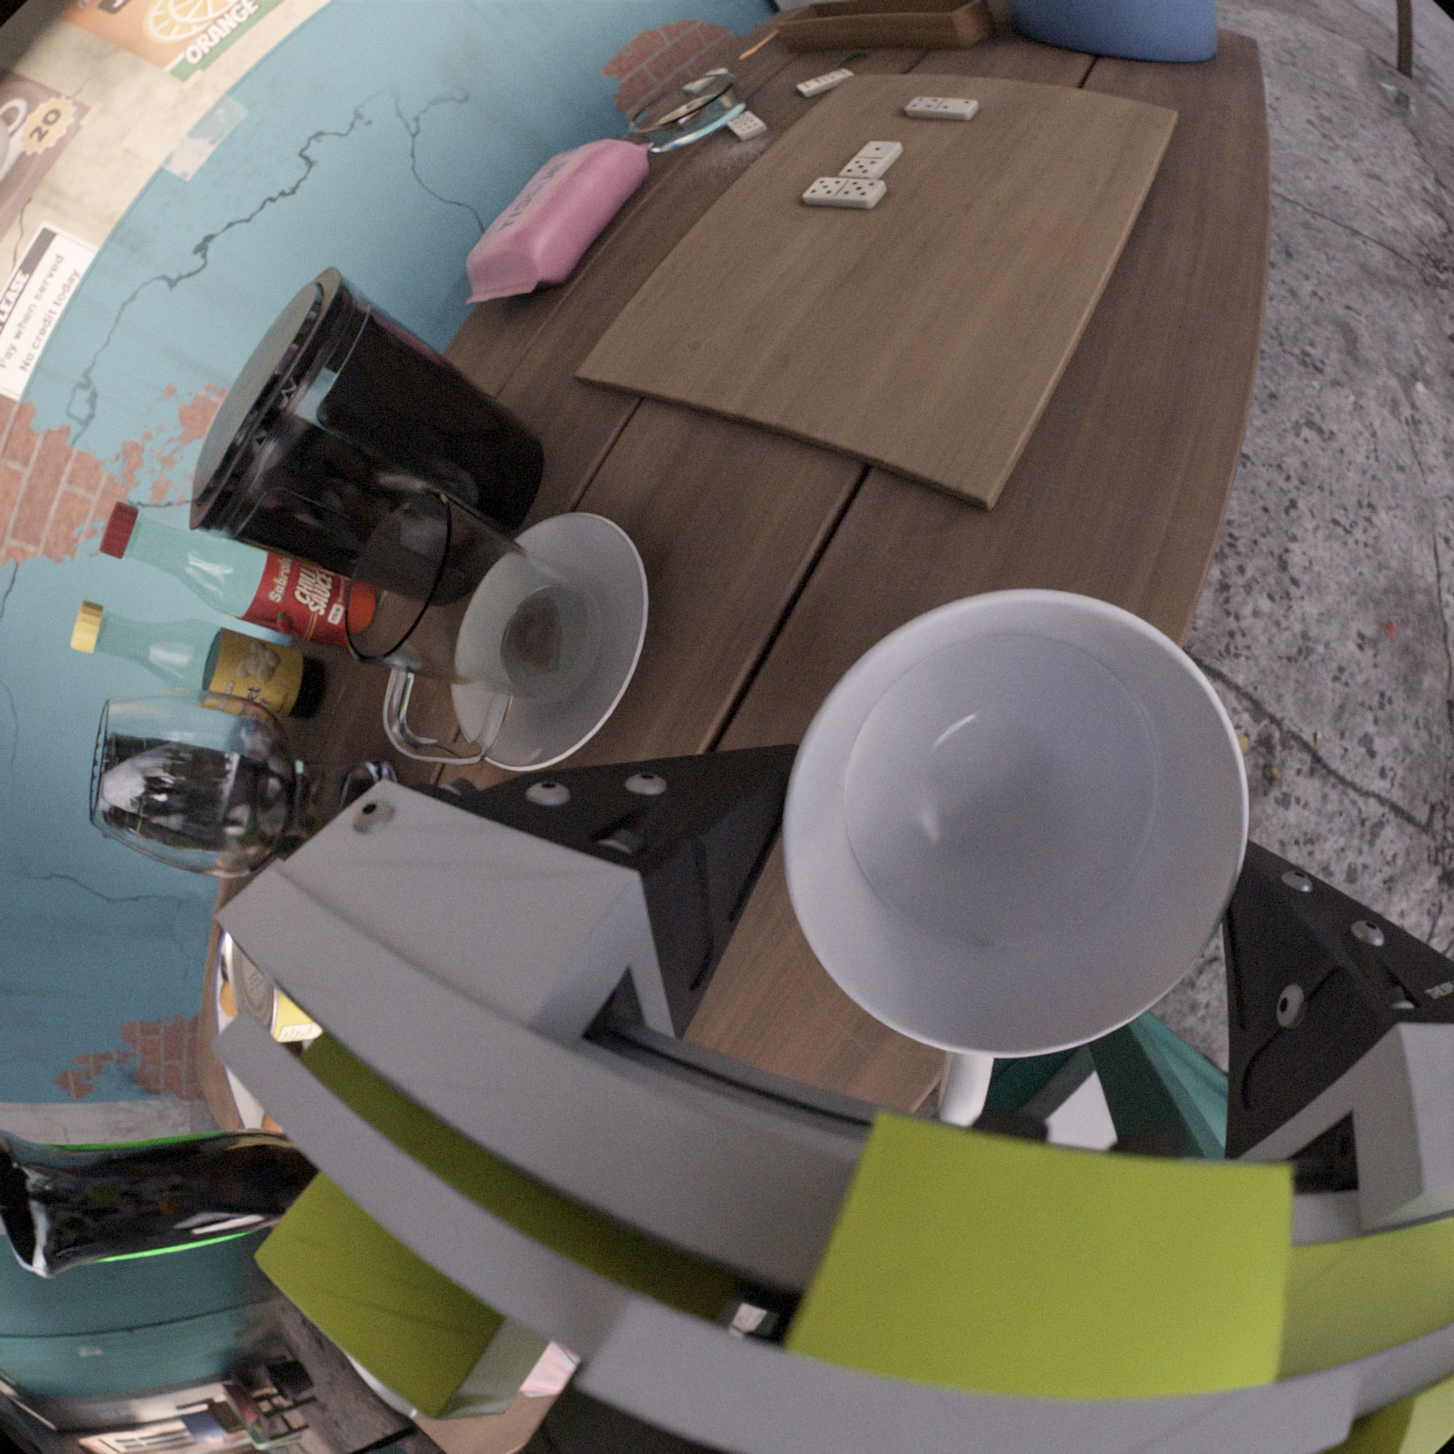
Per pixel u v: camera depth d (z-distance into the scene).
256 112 0.406
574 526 0.293
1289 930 0.059
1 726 0.526
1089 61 0.219
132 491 0.625
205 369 0.633
